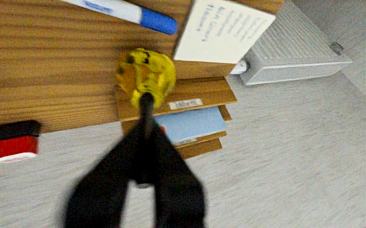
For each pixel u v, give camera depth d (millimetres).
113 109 343
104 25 178
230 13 205
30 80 212
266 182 437
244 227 365
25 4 140
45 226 278
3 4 136
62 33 171
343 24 876
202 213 69
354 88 855
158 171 88
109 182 66
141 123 115
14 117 268
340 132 634
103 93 284
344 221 442
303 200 440
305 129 587
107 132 387
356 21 828
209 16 200
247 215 380
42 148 334
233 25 225
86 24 171
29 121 283
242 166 441
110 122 394
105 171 75
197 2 178
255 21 231
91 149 359
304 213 422
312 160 521
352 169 551
